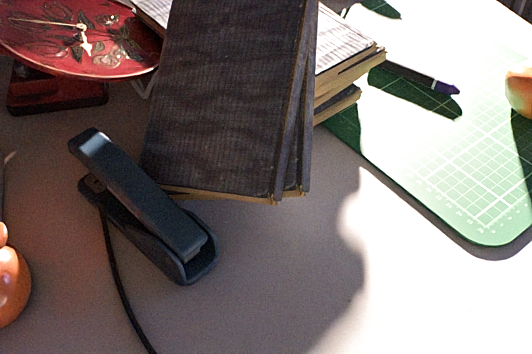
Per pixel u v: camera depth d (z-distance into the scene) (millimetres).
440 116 495
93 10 511
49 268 400
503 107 502
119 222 416
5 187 451
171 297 383
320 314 373
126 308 373
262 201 366
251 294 384
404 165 457
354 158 467
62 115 508
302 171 366
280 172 365
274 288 387
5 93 529
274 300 381
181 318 373
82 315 375
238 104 389
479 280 389
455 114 497
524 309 374
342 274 393
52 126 498
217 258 397
